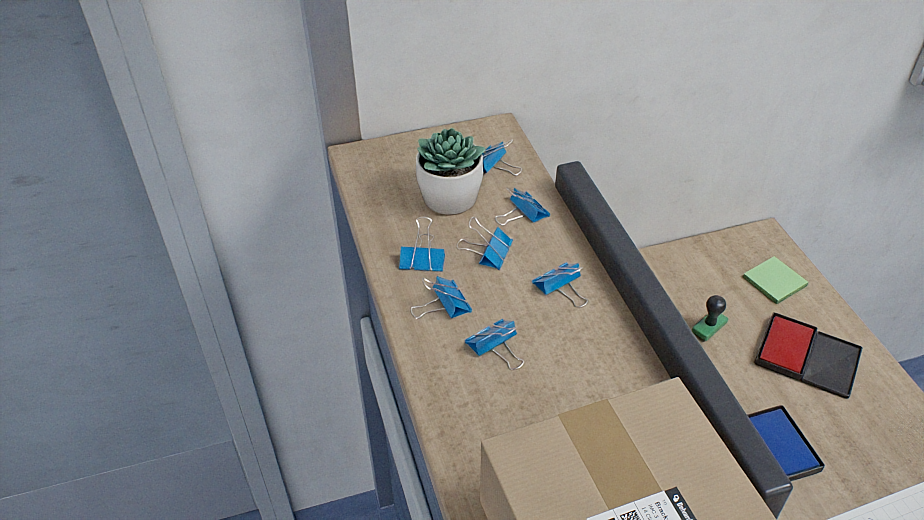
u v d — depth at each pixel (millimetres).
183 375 1584
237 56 1087
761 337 1368
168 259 1386
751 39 1265
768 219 1568
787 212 1583
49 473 1658
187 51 1062
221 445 1760
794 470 1179
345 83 1103
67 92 1140
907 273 1866
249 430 1595
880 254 1780
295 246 1337
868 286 1854
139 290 1412
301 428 1664
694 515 658
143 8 1005
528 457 696
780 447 1206
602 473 684
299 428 1662
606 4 1144
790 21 1264
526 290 965
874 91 1427
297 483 1791
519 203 1060
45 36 1081
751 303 1420
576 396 860
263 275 1358
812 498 1164
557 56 1178
